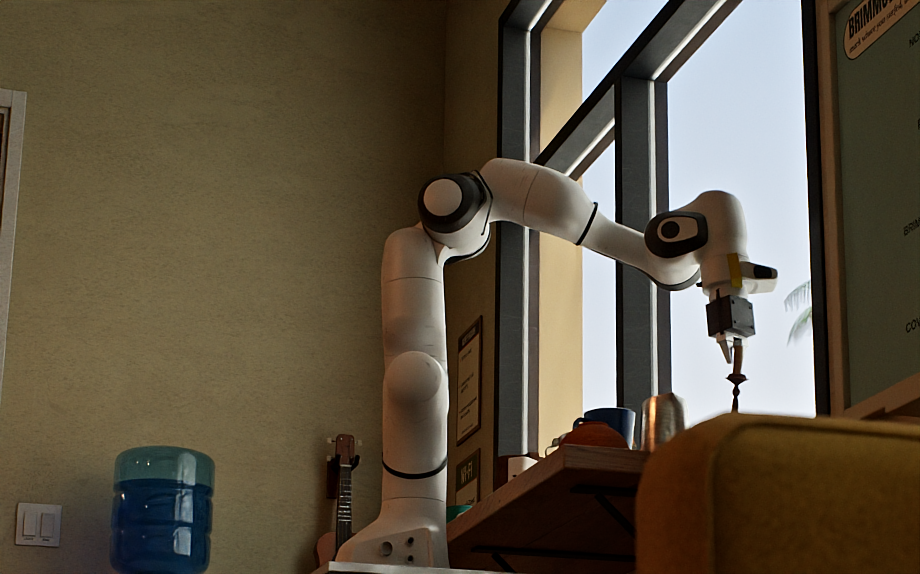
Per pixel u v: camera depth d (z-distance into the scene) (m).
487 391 4.778
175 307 5.070
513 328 4.713
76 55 5.147
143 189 5.121
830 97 2.878
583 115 4.163
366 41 5.479
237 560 4.959
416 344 3.042
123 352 4.988
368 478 5.148
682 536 1.116
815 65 2.990
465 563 3.519
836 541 1.116
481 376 4.842
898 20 2.707
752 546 1.100
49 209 5.012
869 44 2.792
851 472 1.133
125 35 5.213
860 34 2.824
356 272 5.286
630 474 2.731
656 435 2.797
